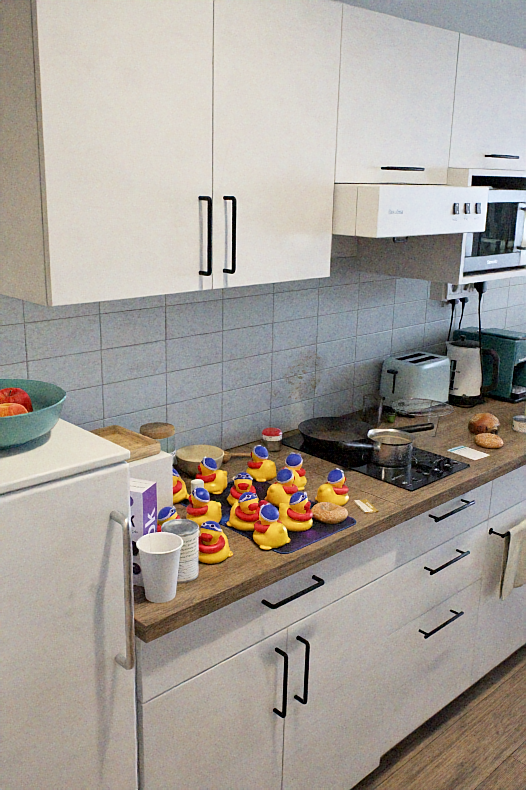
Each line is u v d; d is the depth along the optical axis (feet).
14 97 4.718
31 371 6.007
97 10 4.630
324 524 6.074
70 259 4.857
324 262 6.503
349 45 6.163
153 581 4.867
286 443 7.855
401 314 9.218
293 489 6.384
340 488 6.410
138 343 6.656
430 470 7.222
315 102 6.037
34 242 4.850
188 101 5.218
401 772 7.567
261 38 5.534
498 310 10.784
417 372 8.706
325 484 6.433
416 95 6.876
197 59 5.196
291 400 8.181
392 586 6.669
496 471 7.414
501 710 8.486
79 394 6.353
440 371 8.994
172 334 6.890
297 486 6.711
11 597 3.984
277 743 5.985
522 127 8.212
